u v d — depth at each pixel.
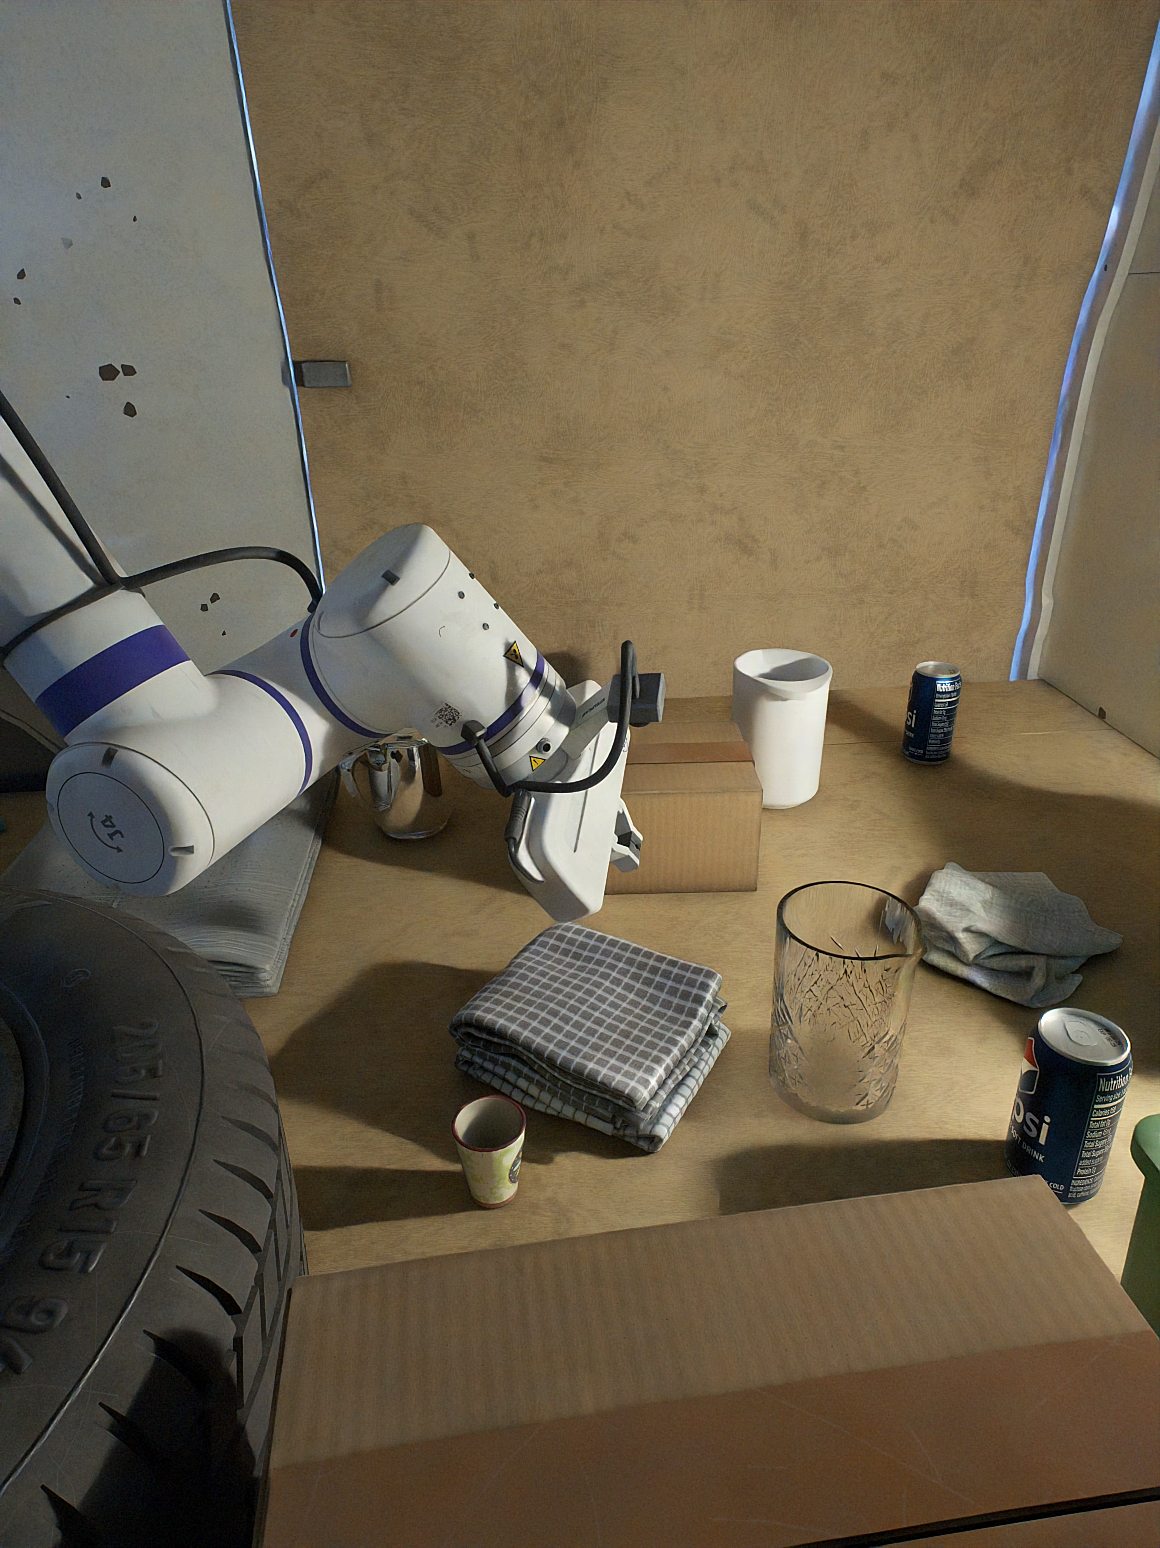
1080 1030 0.637
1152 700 1.263
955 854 1.063
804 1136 0.716
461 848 1.103
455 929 0.962
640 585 1.473
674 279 1.273
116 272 1.233
